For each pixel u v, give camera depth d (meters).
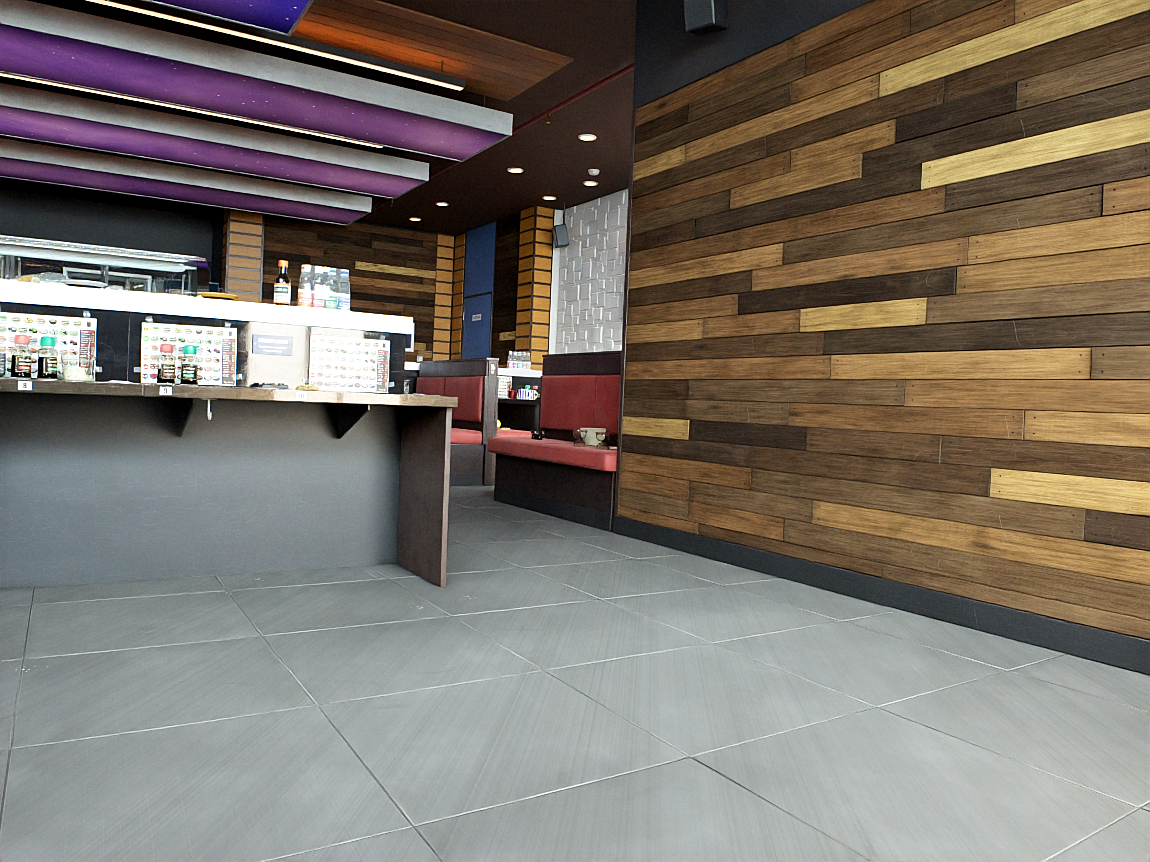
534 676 2.127
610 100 6.057
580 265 9.259
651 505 4.314
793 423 3.493
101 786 1.414
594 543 4.217
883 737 1.800
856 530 3.207
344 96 5.371
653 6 4.363
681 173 4.149
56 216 9.738
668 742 1.736
